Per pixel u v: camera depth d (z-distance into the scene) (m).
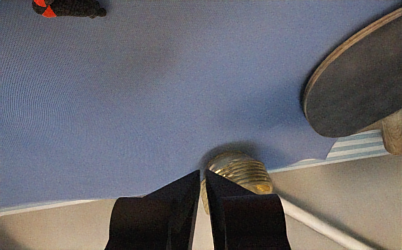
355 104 0.357
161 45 0.240
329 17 0.268
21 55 0.213
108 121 0.286
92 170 0.336
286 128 0.387
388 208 0.544
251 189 0.396
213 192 0.159
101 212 0.418
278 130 0.385
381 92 0.354
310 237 0.477
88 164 0.326
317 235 0.482
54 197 0.353
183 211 0.151
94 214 0.414
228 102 0.316
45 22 0.200
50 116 0.261
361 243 0.481
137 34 0.227
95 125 0.285
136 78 0.257
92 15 0.197
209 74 0.278
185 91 0.286
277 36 0.268
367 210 0.530
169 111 0.300
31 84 0.232
